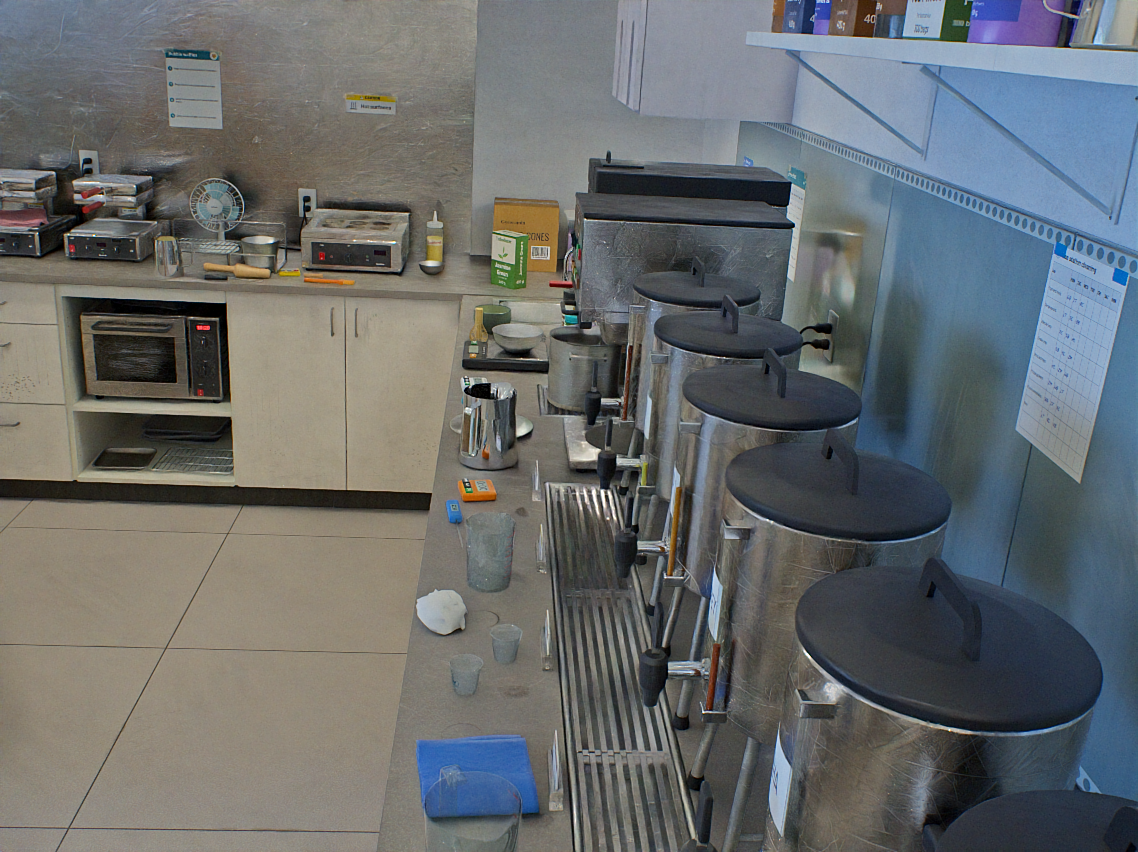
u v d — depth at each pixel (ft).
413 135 14.946
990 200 6.152
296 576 12.640
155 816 8.804
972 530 6.225
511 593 6.433
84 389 14.083
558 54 14.699
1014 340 5.807
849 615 3.082
